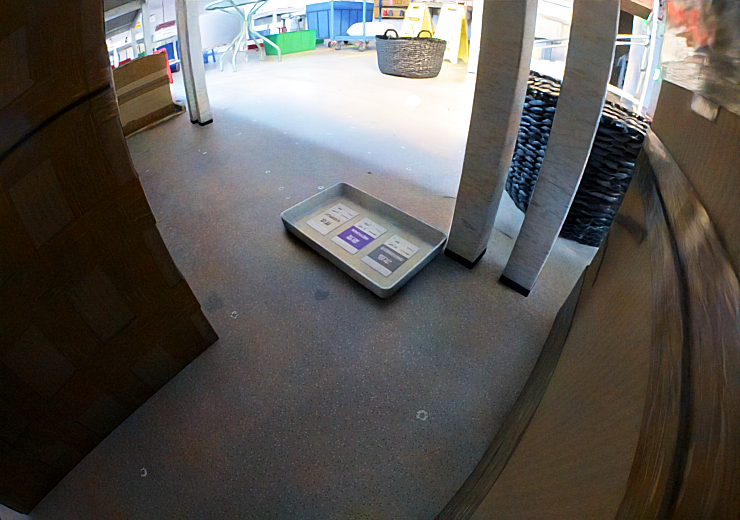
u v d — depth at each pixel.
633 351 0.091
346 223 0.516
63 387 0.152
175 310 0.272
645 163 0.173
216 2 1.663
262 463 0.239
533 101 0.401
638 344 0.090
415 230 0.502
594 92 0.213
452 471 0.239
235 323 0.368
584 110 0.232
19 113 0.068
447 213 0.556
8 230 0.088
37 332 0.126
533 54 1.636
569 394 0.143
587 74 0.208
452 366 0.333
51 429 0.129
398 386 0.315
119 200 0.181
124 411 0.234
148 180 0.680
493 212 0.401
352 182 0.632
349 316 0.386
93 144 0.141
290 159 0.718
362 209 0.547
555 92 0.628
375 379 0.322
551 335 0.320
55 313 0.143
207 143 0.843
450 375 0.324
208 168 0.703
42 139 0.097
